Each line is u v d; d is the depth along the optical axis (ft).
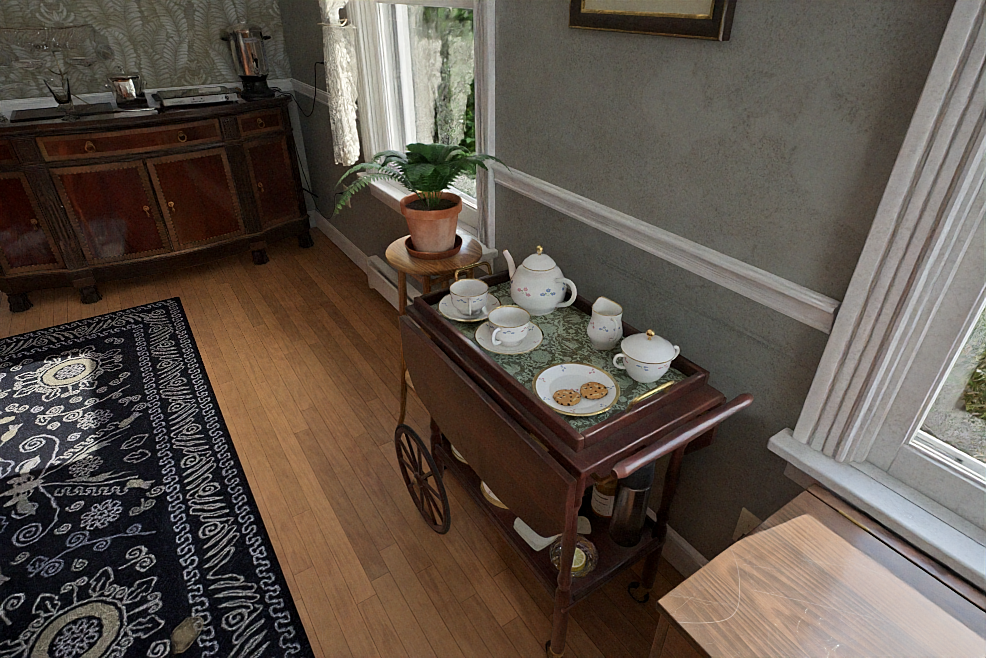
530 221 5.519
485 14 5.033
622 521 4.146
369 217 9.418
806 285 3.328
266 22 10.168
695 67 3.523
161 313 9.035
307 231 11.242
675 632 2.727
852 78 2.810
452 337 3.990
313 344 8.294
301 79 10.338
